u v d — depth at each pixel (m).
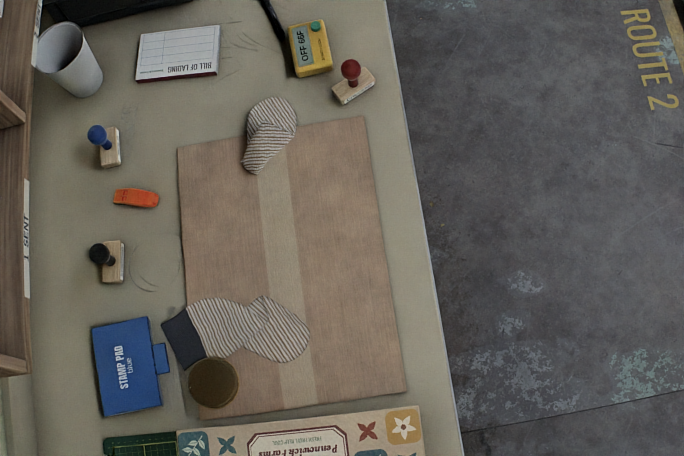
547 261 1.962
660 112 2.075
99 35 1.139
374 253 1.034
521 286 1.945
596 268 1.956
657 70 2.111
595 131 2.059
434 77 2.104
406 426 0.876
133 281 1.029
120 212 1.057
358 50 1.123
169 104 1.102
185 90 1.108
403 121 1.091
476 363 1.893
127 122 1.095
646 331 1.911
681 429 1.843
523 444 1.839
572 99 2.085
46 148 1.086
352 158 1.071
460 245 1.974
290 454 0.867
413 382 0.993
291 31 1.106
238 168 1.068
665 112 2.075
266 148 1.048
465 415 1.859
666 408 1.858
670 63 2.118
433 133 2.058
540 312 1.927
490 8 2.165
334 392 0.985
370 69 1.114
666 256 1.964
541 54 2.123
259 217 1.049
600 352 1.898
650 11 2.166
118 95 1.108
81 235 1.048
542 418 1.857
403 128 1.088
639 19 2.157
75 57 1.094
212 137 1.087
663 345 1.901
